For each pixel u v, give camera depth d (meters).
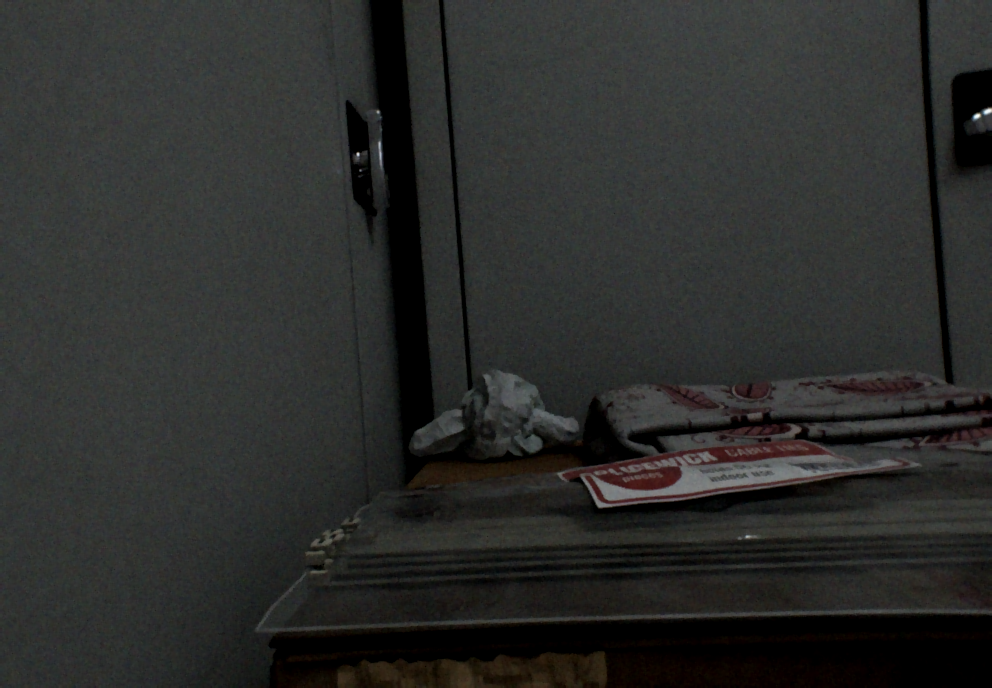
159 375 0.273
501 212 0.704
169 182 0.292
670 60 0.692
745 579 0.262
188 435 0.291
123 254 0.255
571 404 0.698
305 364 0.443
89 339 0.232
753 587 0.254
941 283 0.676
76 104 0.236
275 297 0.401
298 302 0.439
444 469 0.552
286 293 0.419
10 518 0.194
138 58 0.277
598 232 0.697
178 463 0.282
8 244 0.200
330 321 0.505
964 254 0.670
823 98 0.681
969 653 0.225
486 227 0.705
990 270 0.669
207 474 0.305
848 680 0.227
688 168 0.690
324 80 0.542
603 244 0.696
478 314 0.705
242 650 0.328
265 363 0.378
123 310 0.253
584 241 0.698
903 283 0.675
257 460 0.359
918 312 0.674
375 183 0.631
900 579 0.254
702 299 0.689
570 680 0.230
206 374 0.311
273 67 0.430
